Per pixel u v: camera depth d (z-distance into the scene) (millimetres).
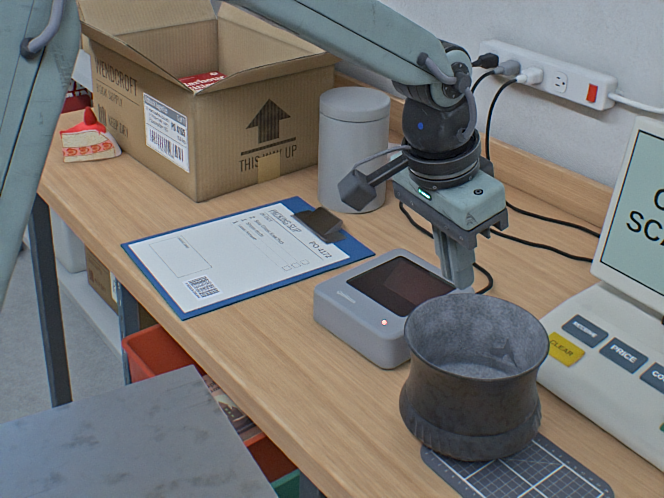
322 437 864
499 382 762
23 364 2299
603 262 1041
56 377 1812
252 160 1415
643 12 1237
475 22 1512
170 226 1281
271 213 1329
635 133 1011
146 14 1654
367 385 948
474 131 718
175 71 1717
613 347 963
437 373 777
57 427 810
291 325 1052
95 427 814
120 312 2071
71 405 842
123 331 2083
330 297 1028
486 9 1484
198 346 1014
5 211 423
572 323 1008
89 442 794
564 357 960
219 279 1138
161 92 1371
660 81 1237
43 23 407
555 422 900
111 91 1531
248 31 1670
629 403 892
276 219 1311
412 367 829
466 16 1527
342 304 1015
